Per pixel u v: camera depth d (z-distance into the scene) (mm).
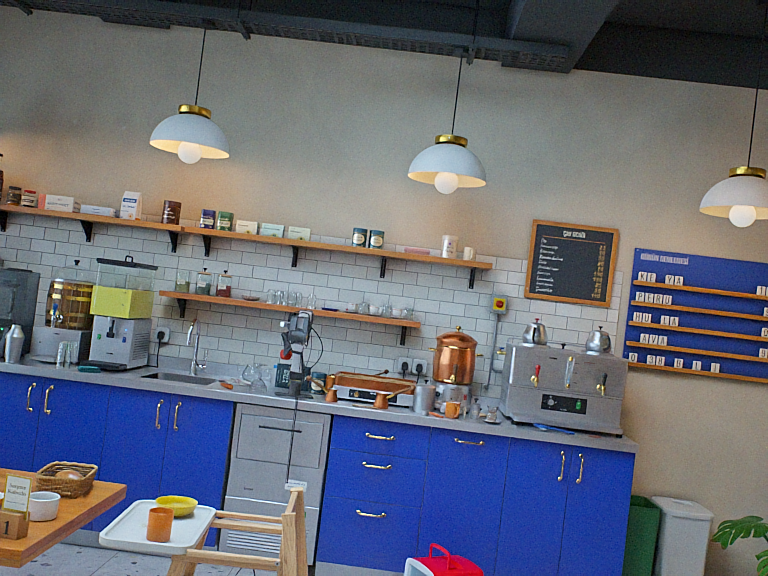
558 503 3854
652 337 4426
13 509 1921
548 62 4171
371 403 4110
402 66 4565
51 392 3959
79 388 3954
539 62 4216
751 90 4489
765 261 4461
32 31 4650
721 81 4496
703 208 4154
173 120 4009
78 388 3955
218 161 4589
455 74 4553
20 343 3995
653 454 4455
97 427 3946
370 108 4565
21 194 4626
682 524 4137
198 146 4138
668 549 4141
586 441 3817
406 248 4364
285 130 4580
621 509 3842
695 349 4403
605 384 4085
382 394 3944
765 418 4438
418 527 3875
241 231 4433
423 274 4520
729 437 4442
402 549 3875
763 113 4483
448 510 3872
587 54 4528
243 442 3935
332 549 3887
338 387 4083
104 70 4628
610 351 4470
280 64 4591
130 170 4607
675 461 4449
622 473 3846
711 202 3939
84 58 4634
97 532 3992
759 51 4493
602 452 3852
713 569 4426
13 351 3975
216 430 3924
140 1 4100
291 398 3919
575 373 4091
